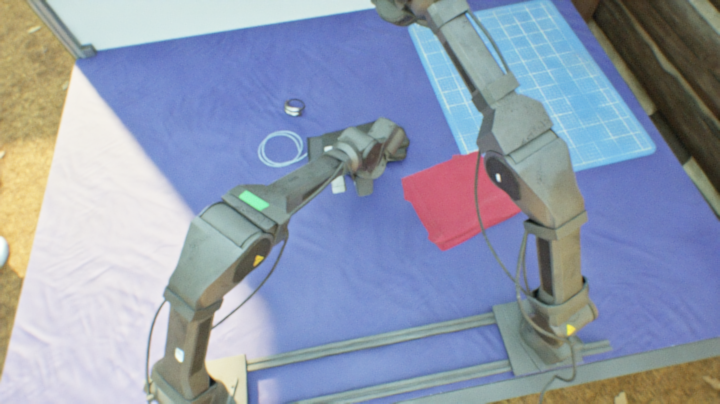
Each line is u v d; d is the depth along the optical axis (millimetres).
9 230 1780
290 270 846
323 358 760
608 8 1739
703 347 746
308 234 884
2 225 1793
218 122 1045
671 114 1518
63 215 931
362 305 805
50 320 816
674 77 1502
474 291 809
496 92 479
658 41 1480
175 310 494
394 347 765
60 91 2172
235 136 1021
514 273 824
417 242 864
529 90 1051
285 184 542
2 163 1957
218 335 788
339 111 1046
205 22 1181
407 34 1175
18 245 1743
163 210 927
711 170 1398
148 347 577
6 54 2331
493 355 751
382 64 1121
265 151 995
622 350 746
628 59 1677
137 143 1023
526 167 476
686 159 1523
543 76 1072
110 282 849
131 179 971
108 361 773
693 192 895
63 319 816
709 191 1441
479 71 484
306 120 1037
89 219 923
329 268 845
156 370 573
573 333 609
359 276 834
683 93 1471
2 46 2365
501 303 796
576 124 993
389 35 1176
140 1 1096
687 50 1363
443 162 938
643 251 835
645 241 845
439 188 918
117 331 800
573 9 1197
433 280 823
